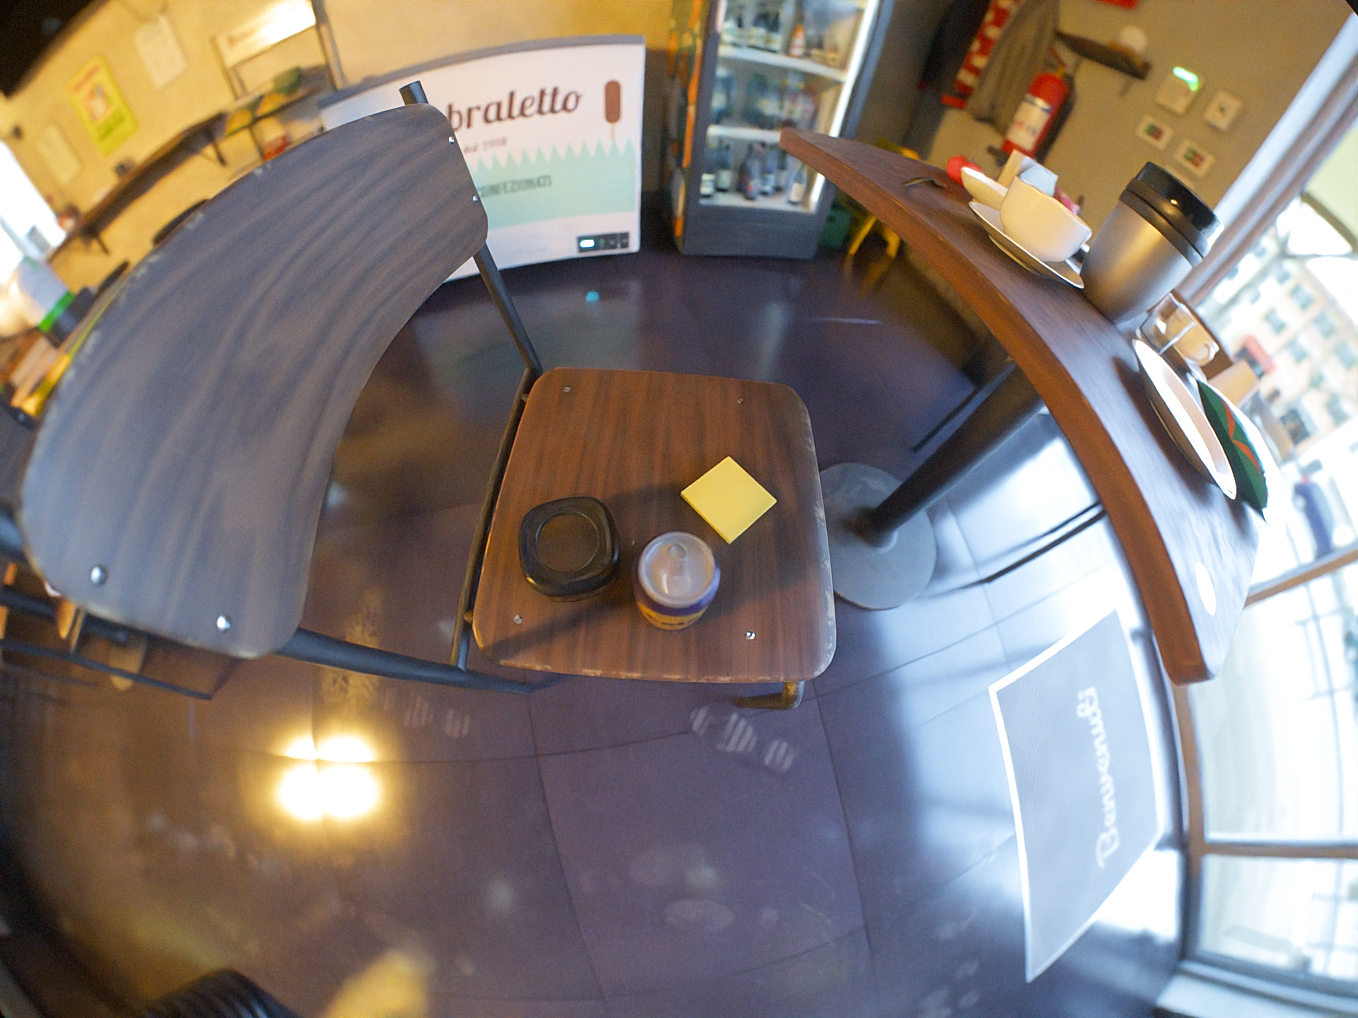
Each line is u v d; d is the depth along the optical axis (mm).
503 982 427
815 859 617
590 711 729
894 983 452
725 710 752
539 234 1150
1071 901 487
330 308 185
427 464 933
